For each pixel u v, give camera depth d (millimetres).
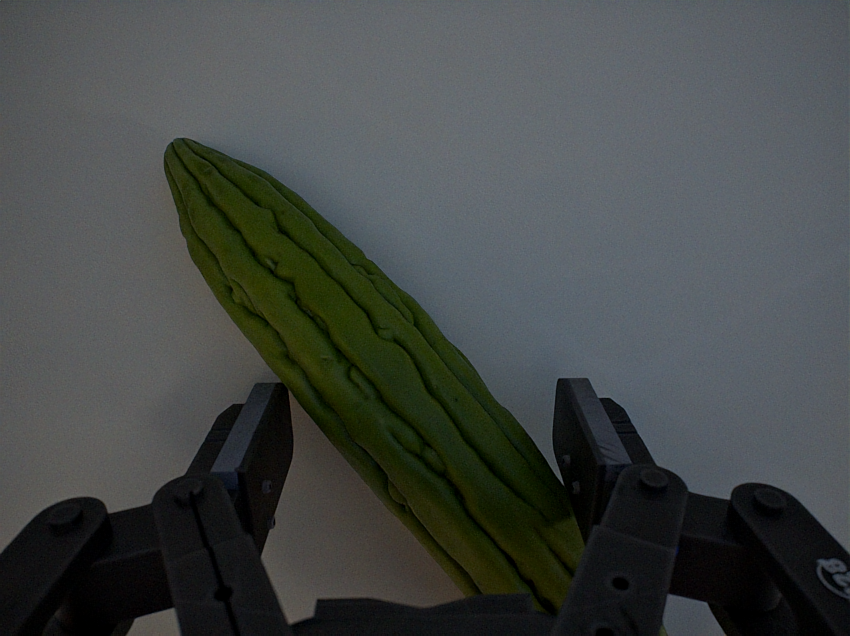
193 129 172
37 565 88
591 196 175
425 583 159
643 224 175
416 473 126
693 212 176
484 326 169
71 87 172
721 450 168
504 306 170
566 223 174
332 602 85
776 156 180
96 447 160
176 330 165
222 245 137
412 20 180
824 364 172
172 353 164
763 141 180
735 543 100
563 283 172
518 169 175
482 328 169
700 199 177
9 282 164
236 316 139
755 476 167
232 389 163
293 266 133
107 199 168
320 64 176
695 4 185
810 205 178
